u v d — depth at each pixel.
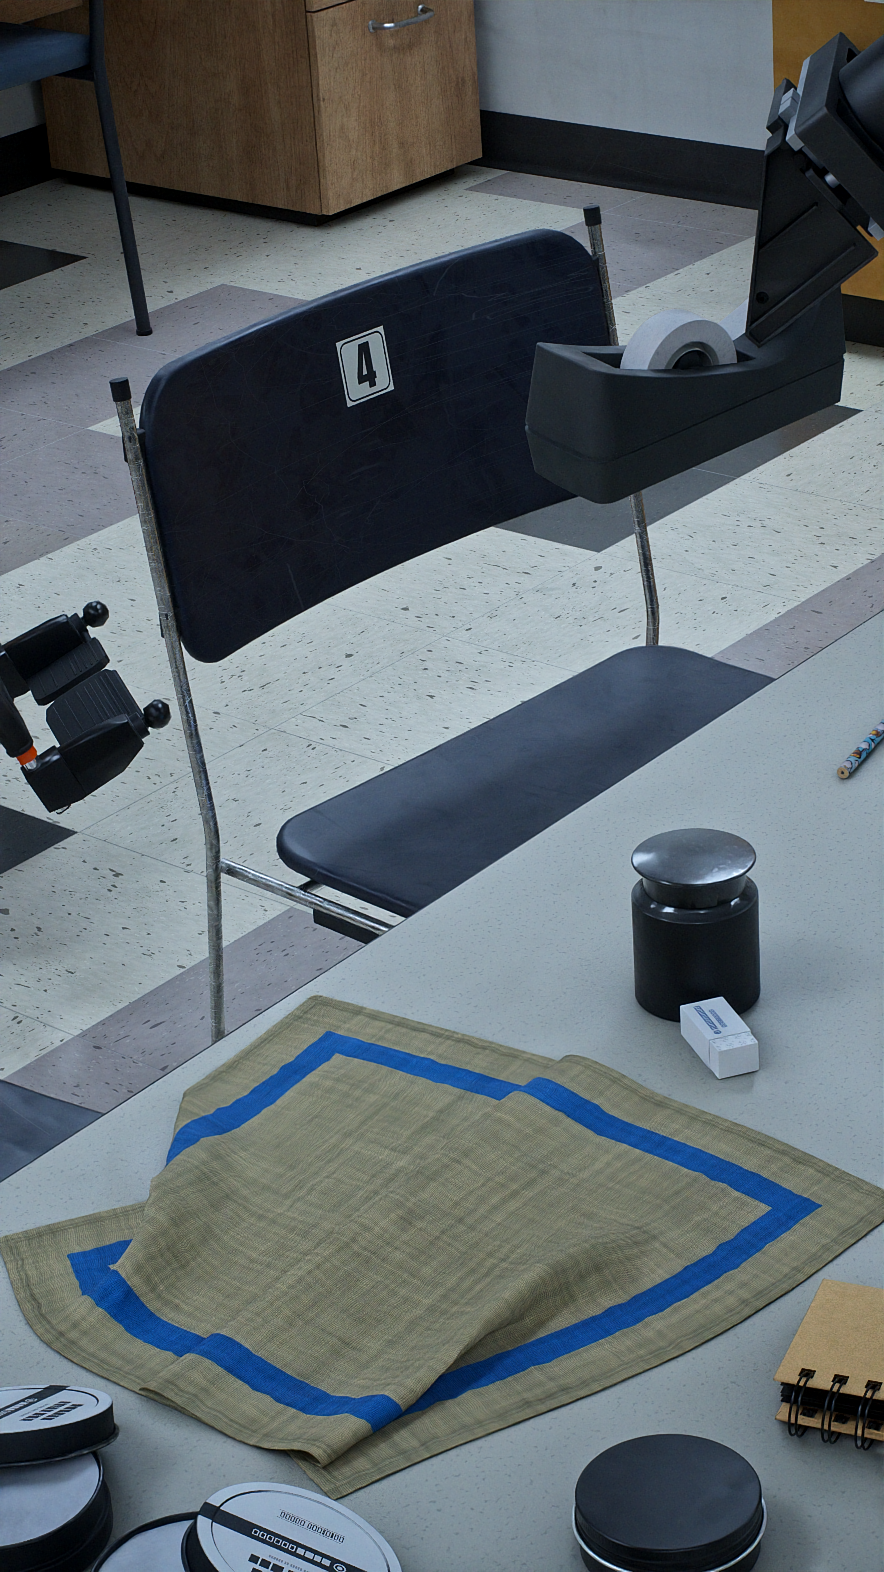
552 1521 1.186
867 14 4.369
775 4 4.459
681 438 1.473
